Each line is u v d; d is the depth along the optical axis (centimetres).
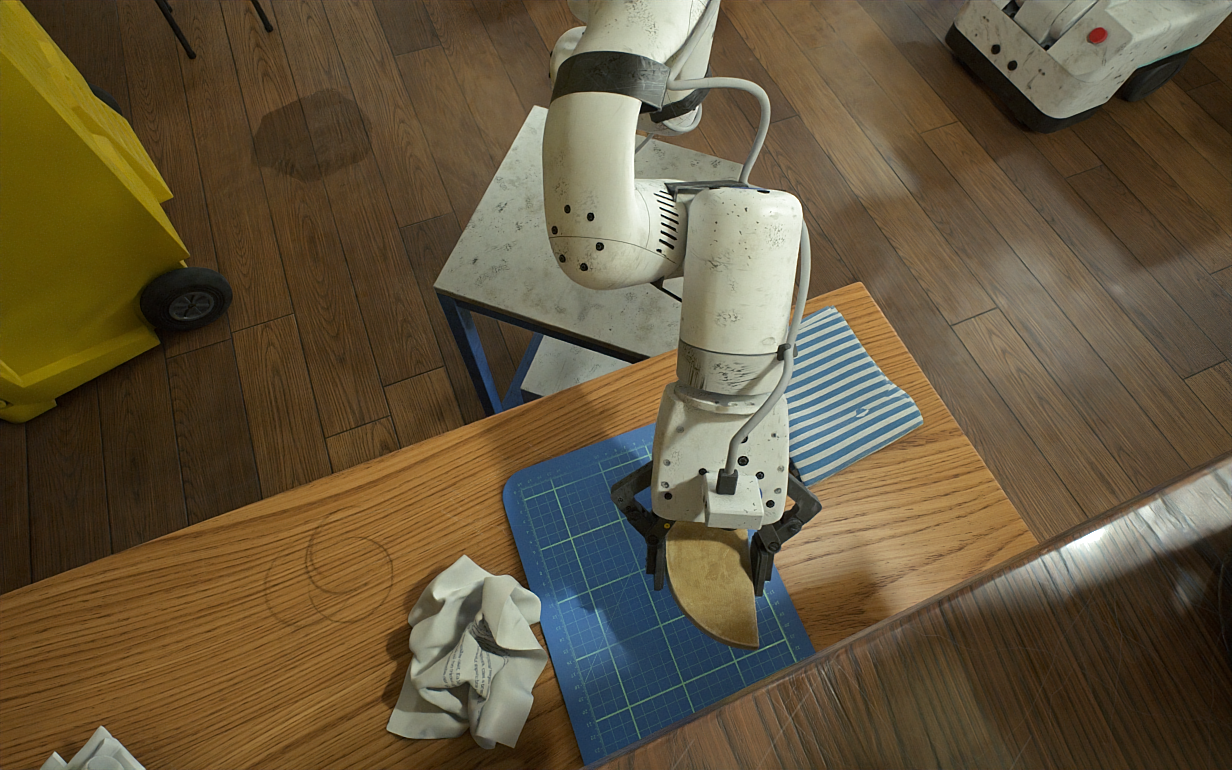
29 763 51.2
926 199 195.3
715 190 41.0
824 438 63.4
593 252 40.7
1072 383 169.8
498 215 97.5
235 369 163.8
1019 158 203.8
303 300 173.1
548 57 216.5
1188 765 21.4
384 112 203.4
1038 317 178.4
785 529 49.1
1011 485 157.2
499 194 99.2
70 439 154.5
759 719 21.6
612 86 38.4
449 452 63.4
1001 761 21.3
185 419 157.6
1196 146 208.5
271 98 204.4
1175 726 21.9
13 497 148.2
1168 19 176.8
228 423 157.5
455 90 208.5
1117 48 176.6
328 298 173.6
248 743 52.3
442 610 53.0
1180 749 21.6
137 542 144.8
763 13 229.8
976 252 187.3
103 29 215.4
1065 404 167.1
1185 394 169.5
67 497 148.6
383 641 55.9
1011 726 21.8
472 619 56.7
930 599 24.5
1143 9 178.3
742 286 40.5
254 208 185.7
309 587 57.6
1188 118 213.9
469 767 52.1
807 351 68.7
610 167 38.8
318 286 175.1
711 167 102.9
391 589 57.7
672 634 56.6
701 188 46.7
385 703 53.9
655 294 92.3
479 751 52.6
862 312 71.9
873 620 57.9
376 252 180.5
